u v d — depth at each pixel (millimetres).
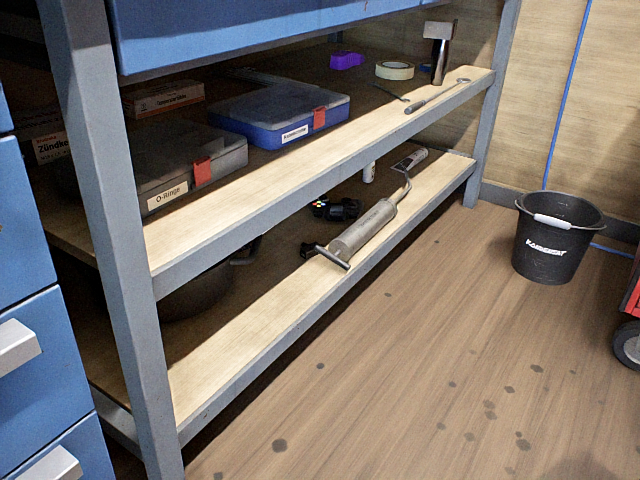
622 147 1535
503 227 1692
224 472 919
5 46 576
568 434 1013
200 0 522
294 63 1536
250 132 973
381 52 1702
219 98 1224
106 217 515
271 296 1060
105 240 536
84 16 428
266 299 1051
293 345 1196
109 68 463
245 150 886
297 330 1000
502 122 1703
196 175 785
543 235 1353
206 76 1383
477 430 1014
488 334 1251
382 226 1278
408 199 1447
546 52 1542
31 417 517
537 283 1435
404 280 1426
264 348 935
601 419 1047
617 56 1445
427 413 1044
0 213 424
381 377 1122
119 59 474
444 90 1321
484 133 1652
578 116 1566
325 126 1068
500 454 970
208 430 992
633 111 1480
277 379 1107
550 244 1355
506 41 1499
